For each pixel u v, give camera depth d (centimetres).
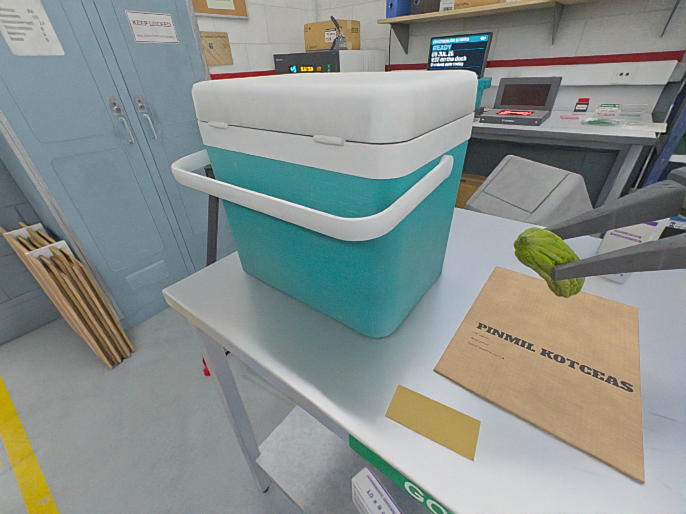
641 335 45.7
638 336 45.0
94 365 154.6
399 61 240.2
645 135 133.3
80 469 115.4
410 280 45.8
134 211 157.9
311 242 44.3
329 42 222.1
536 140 158.6
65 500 107.6
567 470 31.6
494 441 34.1
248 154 43.7
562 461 32.3
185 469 113.3
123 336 153.8
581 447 32.9
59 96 124.9
